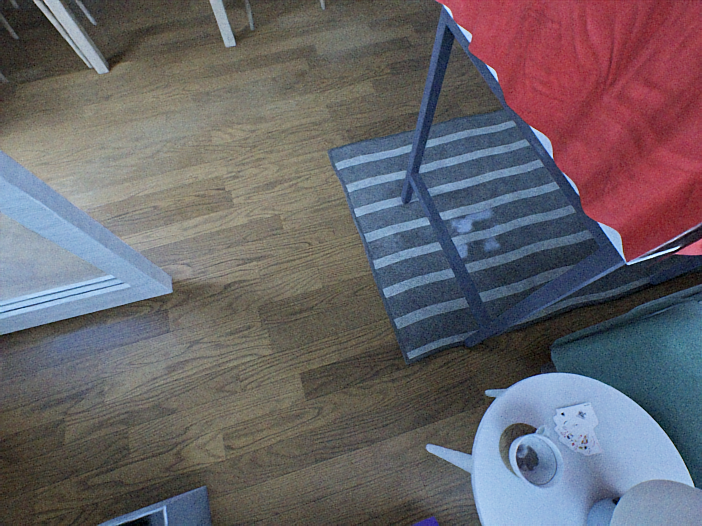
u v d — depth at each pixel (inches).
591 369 34.81
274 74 72.79
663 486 19.97
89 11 82.89
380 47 76.00
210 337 49.94
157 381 47.51
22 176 28.95
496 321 37.96
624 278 52.65
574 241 55.39
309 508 41.30
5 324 47.47
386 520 40.72
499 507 24.91
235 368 48.11
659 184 16.30
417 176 50.86
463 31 28.43
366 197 59.32
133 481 42.63
